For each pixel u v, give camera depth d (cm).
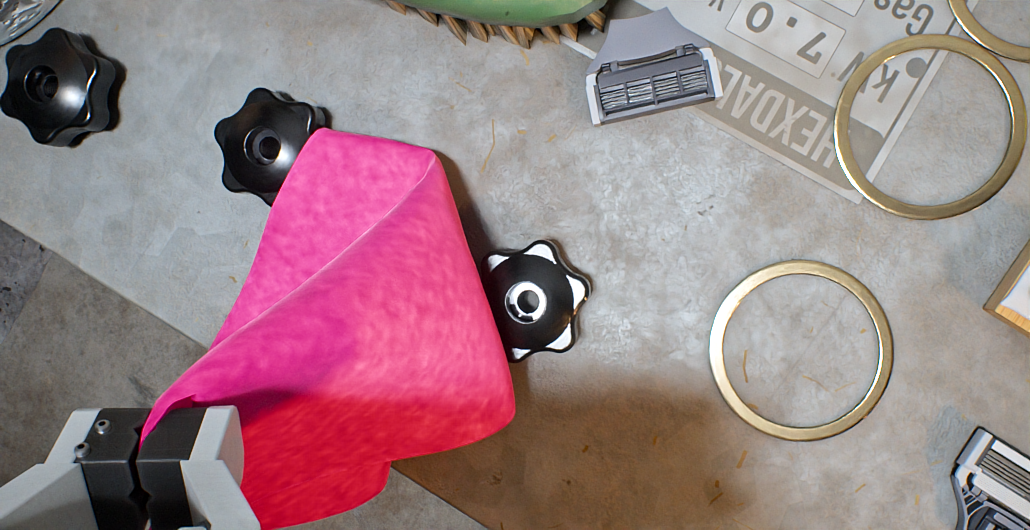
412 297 22.8
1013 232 27.3
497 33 29.6
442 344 23.7
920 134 27.6
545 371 29.5
